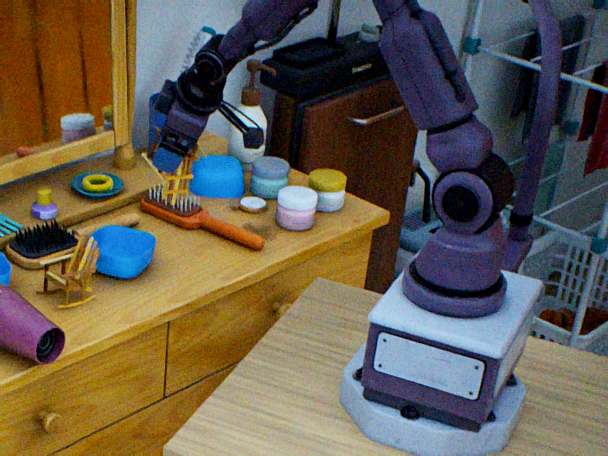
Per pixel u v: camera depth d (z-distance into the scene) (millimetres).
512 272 1729
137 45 2324
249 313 2114
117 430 2004
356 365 1750
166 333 1983
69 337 1848
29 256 1998
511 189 1571
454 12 2981
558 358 1879
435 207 1573
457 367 1586
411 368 1617
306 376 1806
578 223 3952
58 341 1774
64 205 2148
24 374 1769
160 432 2087
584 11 3402
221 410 1727
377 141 2622
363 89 2521
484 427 1645
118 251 2053
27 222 2090
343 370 1824
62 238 2051
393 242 2839
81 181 2206
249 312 2113
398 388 1644
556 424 1739
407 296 1637
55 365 1805
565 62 3243
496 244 1575
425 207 2810
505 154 3444
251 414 1723
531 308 1683
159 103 1831
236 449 1656
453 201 1549
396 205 2780
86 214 2146
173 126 1816
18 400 1813
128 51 2167
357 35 2617
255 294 2102
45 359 1768
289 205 2138
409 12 1502
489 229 1565
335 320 1938
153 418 2057
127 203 2205
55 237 2024
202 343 2060
